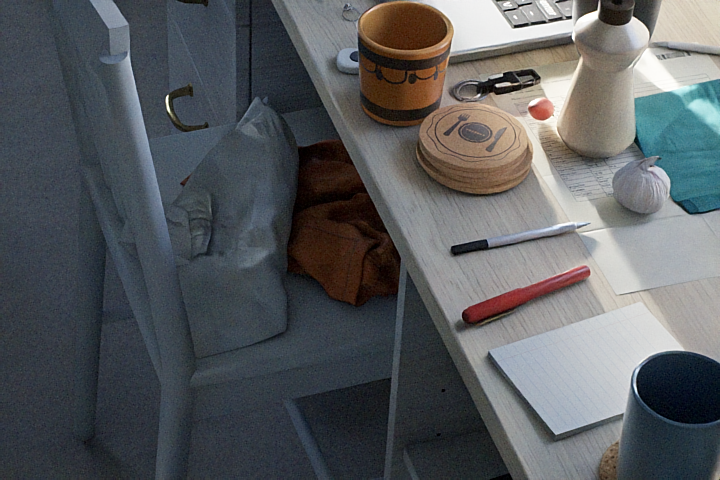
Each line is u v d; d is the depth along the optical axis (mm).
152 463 2358
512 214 1613
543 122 1721
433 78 1674
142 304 1919
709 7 1890
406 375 1790
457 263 1558
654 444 1301
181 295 1778
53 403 2432
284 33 2221
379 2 1868
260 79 2254
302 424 2137
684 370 1348
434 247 1572
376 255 1916
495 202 1625
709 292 1545
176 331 1793
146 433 2398
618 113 1649
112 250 2002
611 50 1599
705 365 1337
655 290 1544
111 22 1567
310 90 2290
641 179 1596
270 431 2412
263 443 2395
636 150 1694
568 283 1535
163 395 1862
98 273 2205
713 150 1693
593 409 1422
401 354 1768
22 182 2789
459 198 1626
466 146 1643
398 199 1621
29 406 2426
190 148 2130
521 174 1644
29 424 2401
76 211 2742
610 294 1537
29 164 2824
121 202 1921
